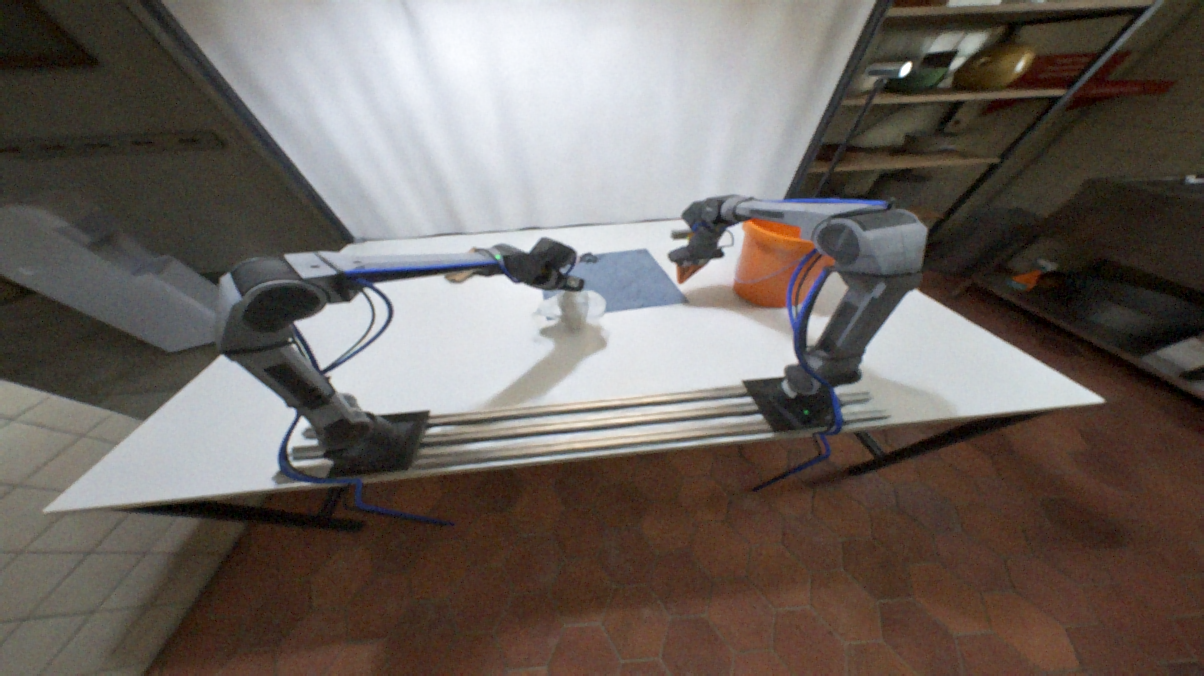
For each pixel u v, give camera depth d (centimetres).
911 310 81.9
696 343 75.0
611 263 107.5
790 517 106.2
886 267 34.5
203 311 175.6
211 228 210.1
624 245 118.4
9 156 167.5
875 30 88.6
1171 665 78.0
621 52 90.2
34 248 131.3
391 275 34.4
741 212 53.2
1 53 136.3
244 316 28.6
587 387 65.6
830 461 120.9
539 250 53.5
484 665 82.0
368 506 48.7
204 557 97.6
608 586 93.7
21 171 175.3
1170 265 122.8
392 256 38.9
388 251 121.6
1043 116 142.8
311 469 52.3
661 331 78.8
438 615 89.9
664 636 85.2
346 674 81.6
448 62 87.9
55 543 71.8
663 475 118.7
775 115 107.2
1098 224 138.8
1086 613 85.6
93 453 78.5
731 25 88.4
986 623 84.8
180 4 75.4
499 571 97.4
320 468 52.3
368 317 87.9
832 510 107.5
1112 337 143.9
